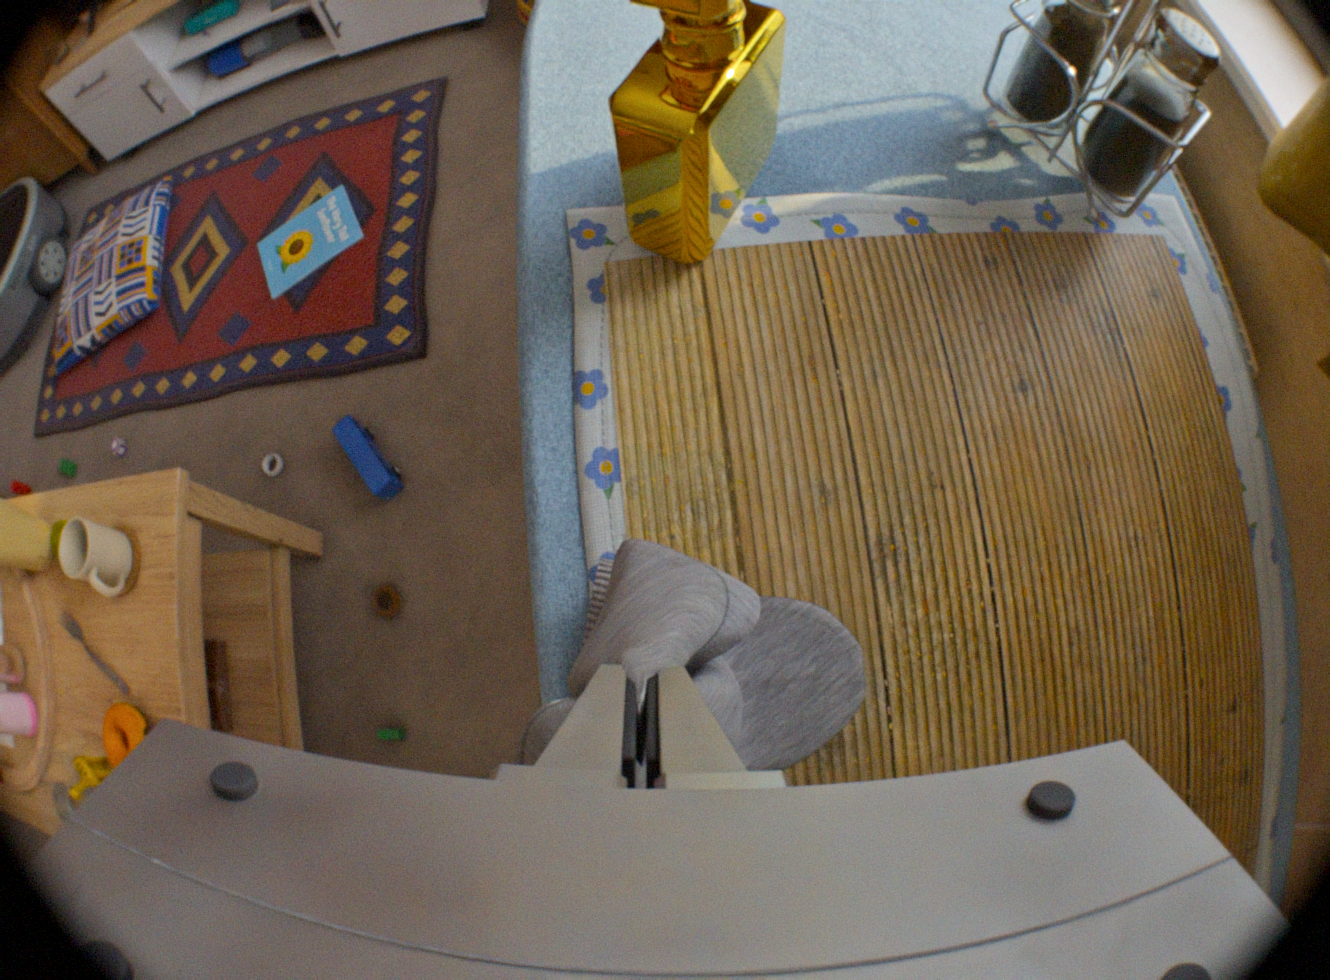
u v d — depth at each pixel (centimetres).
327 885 5.1
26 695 68.5
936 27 34.8
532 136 33.5
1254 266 42.3
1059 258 30.1
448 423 123.7
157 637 71.5
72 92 115.2
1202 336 28.7
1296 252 36.2
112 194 151.2
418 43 152.6
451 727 109.7
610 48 35.0
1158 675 24.7
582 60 34.9
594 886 5.7
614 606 18.6
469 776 107.3
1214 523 26.2
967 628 26.0
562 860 6.0
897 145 32.3
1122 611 25.6
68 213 152.5
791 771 25.0
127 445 127.0
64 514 76.9
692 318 30.0
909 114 32.9
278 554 105.0
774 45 24.1
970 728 24.9
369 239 135.0
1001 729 24.8
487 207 135.6
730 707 17.4
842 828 6.6
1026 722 24.8
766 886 5.8
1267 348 42.6
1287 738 23.0
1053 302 29.4
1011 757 24.4
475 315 129.1
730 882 5.8
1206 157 44.9
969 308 29.5
